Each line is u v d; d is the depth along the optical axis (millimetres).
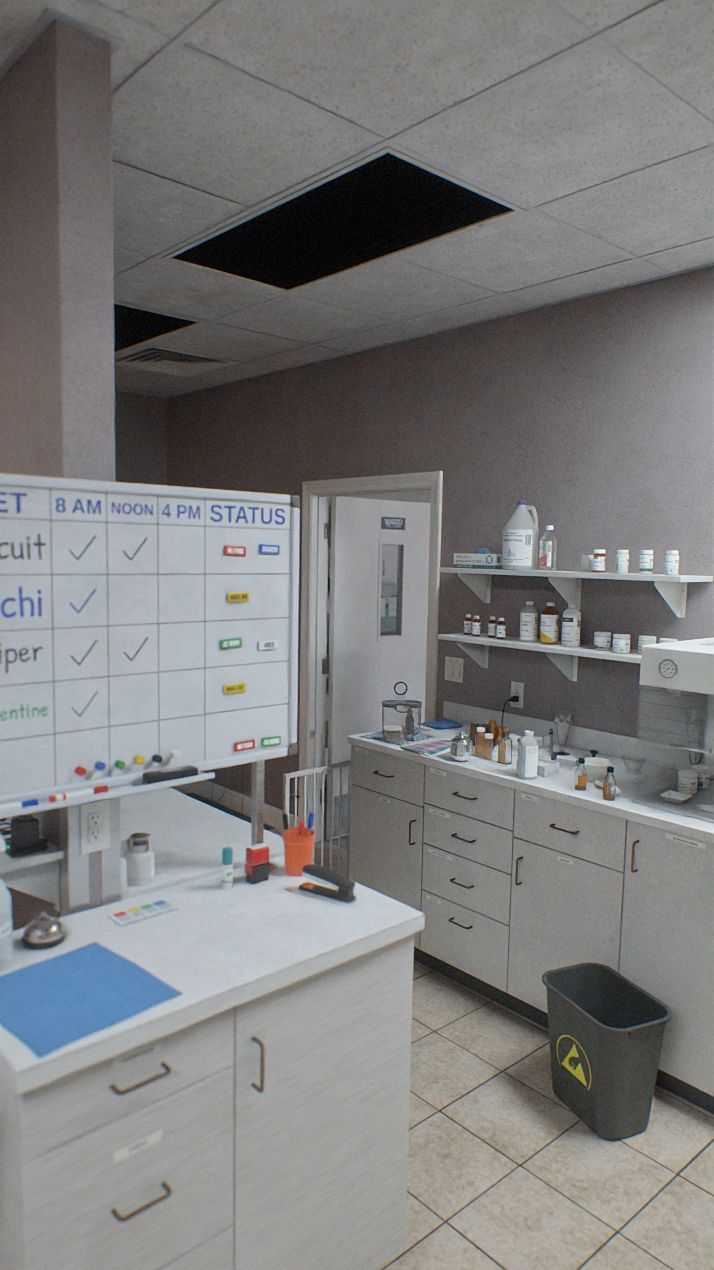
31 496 1682
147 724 1899
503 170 2325
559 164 2282
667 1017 2490
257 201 2571
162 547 1885
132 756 1881
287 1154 1712
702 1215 2233
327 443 4680
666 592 3118
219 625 2002
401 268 3144
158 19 1692
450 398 3997
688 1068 2618
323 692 4987
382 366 4325
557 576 3317
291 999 1683
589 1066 2522
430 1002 3265
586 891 2860
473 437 3906
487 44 1752
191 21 1696
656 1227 2190
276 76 1889
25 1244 1353
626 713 3395
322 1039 1749
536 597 3691
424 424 4130
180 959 1663
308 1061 1728
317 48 1780
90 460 1816
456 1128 2553
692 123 2055
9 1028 1410
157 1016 1459
